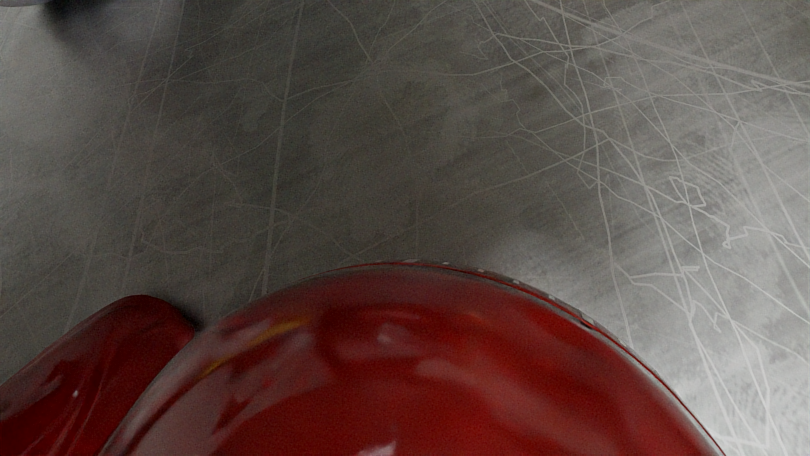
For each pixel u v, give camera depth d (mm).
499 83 141
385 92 144
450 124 137
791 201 116
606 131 130
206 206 135
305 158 138
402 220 126
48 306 128
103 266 130
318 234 127
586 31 145
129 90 157
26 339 125
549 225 121
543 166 128
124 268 129
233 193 136
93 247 133
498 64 144
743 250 113
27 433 97
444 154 133
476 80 142
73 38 170
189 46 162
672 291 111
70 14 176
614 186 124
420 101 142
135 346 109
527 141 132
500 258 119
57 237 136
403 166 133
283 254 126
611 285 113
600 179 125
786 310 107
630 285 112
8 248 137
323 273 55
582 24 147
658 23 144
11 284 132
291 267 124
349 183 133
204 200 136
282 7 165
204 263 127
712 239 115
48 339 124
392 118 140
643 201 121
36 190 144
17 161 149
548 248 119
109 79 160
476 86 141
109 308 116
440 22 154
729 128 127
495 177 128
